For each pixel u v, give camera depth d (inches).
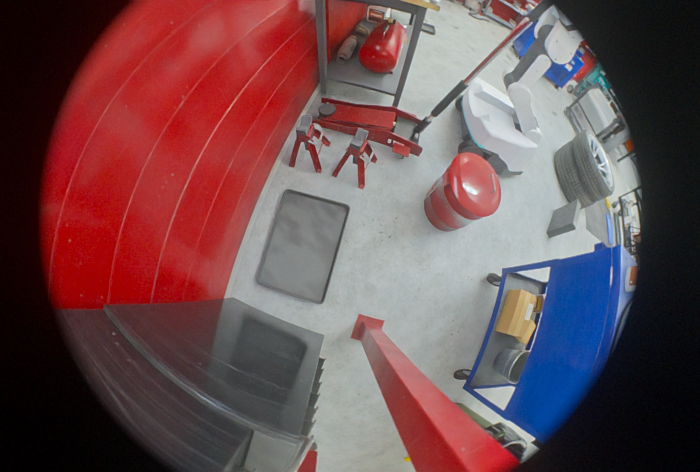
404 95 57.67
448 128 55.19
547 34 14.58
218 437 5.90
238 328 24.18
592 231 48.38
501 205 49.99
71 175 6.80
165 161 18.96
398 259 46.58
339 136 53.42
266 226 47.90
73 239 7.83
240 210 42.27
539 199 50.95
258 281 44.08
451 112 56.88
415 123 50.46
